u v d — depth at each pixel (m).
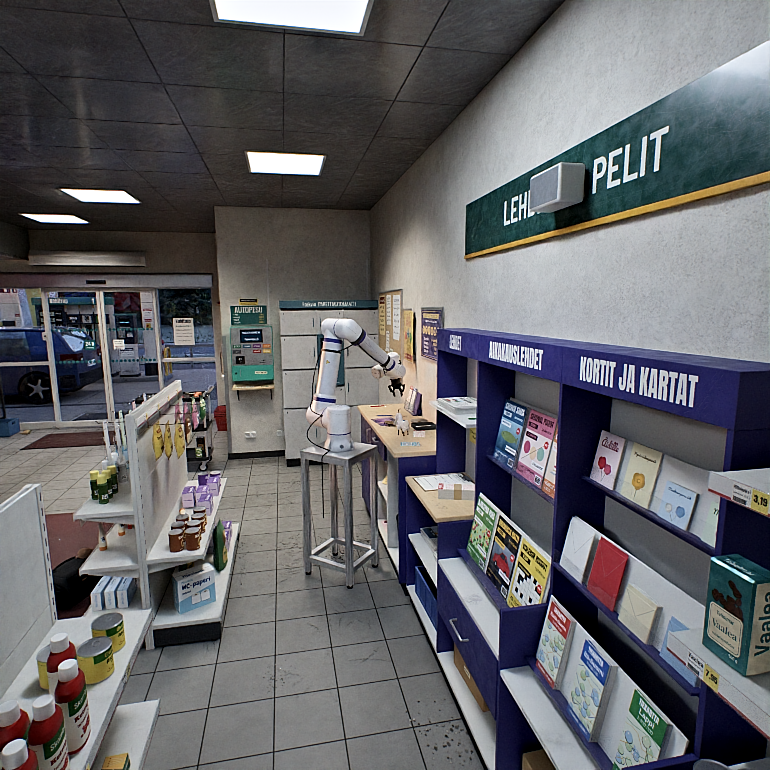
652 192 1.453
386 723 2.235
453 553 2.442
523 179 2.206
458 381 2.975
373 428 3.726
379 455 4.028
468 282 2.946
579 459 1.682
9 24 2.003
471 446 2.958
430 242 3.649
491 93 2.535
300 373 5.622
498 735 1.792
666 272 1.437
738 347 1.219
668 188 1.393
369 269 6.090
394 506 3.583
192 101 2.768
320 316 5.568
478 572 2.226
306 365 5.621
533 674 1.726
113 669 1.389
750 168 1.151
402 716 2.273
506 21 2.009
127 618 1.628
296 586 3.333
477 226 2.734
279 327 5.985
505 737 1.800
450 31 2.079
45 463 6.011
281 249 5.852
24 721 1.034
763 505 0.838
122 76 2.462
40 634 1.519
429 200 3.633
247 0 1.842
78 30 2.050
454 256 3.163
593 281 1.772
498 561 2.131
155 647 2.746
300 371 5.619
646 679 1.562
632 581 1.406
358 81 2.536
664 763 1.123
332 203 5.554
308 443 5.764
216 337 7.975
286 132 3.273
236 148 3.596
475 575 2.203
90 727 1.189
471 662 2.022
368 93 2.681
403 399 4.668
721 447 1.259
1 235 6.528
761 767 1.067
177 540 2.714
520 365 1.910
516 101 2.279
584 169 1.738
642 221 1.523
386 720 2.251
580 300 1.854
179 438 2.734
